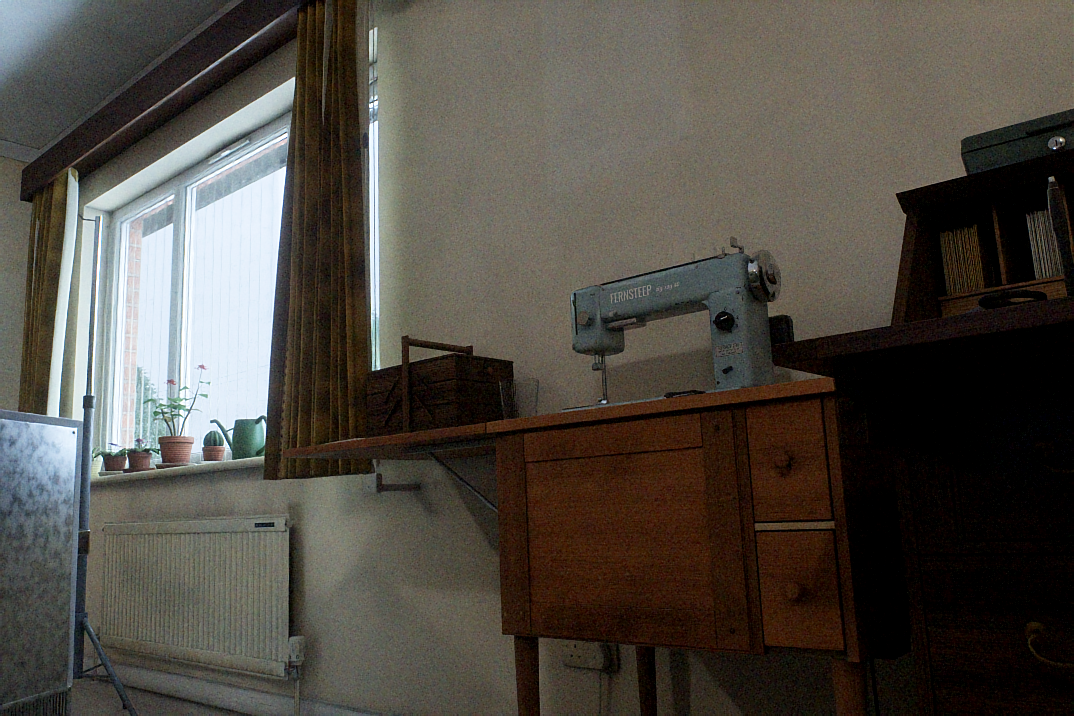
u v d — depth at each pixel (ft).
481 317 7.128
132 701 9.492
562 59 6.847
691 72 6.034
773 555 3.707
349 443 5.628
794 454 3.695
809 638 3.565
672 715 5.593
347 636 7.814
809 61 5.456
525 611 4.563
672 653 5.643
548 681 6.278
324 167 7.766
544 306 6.692
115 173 12.291
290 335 7.811
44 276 11.881
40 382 11.609
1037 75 4.577
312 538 8.309
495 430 4.793
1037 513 3.061
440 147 7.695
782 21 5.611
